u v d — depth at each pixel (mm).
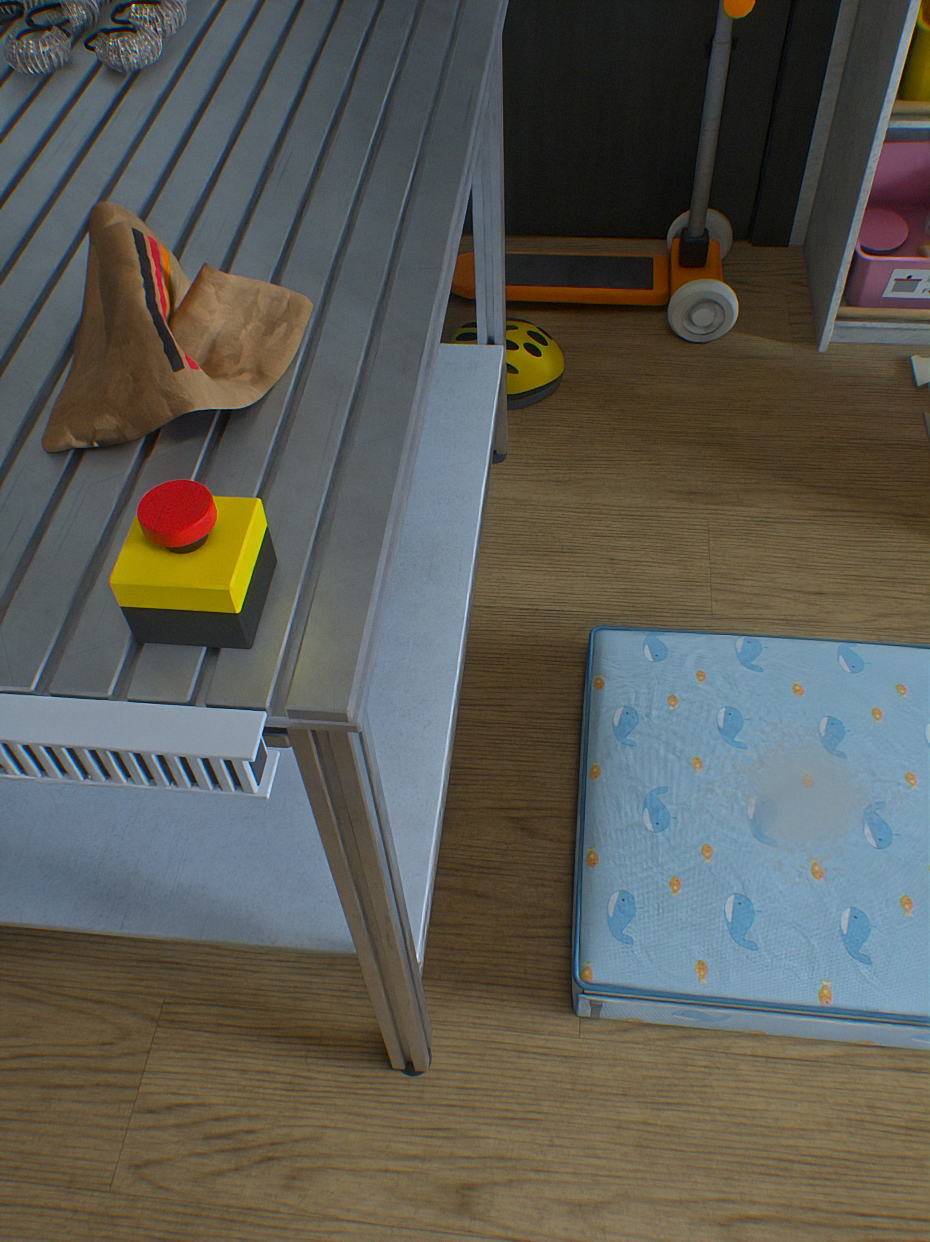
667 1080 1109
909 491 1632
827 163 1869
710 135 1702
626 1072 1116
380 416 718
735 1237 1017
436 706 1138
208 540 576
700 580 1537
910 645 1350
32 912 1008
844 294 1844
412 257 836
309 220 877
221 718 572
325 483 679
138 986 1195
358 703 585
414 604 1228
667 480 1668
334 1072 1128
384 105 1001
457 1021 1156
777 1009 1081
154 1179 1070
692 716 1273
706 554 1568
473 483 1350
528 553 1583
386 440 702
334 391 736
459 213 896
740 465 1683
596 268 1936
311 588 640
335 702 572
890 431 1718
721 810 1192
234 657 594
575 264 1947
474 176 1334
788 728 1256
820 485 1648
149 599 569
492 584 1548
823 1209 1029
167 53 1088
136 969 1207
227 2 1163
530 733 1384
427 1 1143
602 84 1867
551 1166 1063
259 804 1071
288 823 1057
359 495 671
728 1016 1098
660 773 1228
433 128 991
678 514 1621
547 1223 1031
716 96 1654
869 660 1324
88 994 1191
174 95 1028
